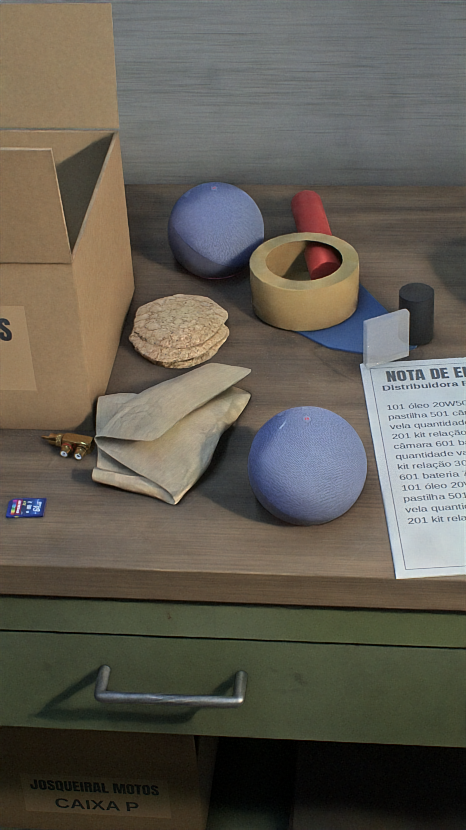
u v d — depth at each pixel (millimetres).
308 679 1383
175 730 1440
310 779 1849
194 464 1383
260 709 1412
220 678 1393
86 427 1456
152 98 1771
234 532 1338
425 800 1817
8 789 1826
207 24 1711
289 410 1332
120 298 1569
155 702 1366
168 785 1793
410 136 1766
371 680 1375
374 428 1439
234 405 1455
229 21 1707
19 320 1392
